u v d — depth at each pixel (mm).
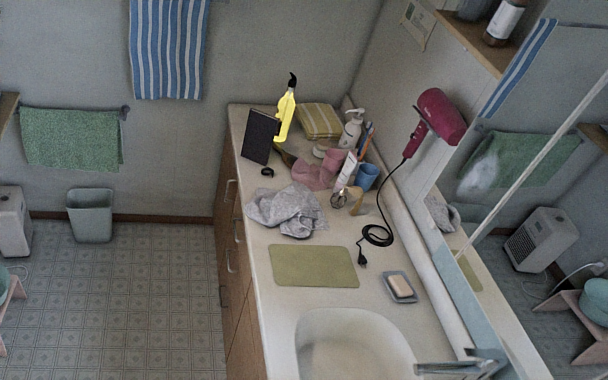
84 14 1667
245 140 1635
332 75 1868
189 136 2085
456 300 1179
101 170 2095
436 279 1257
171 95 1825
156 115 1998
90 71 1836
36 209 2425
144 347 1987
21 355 1920
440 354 1168
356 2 1651
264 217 1446
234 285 1700
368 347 1293
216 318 2116
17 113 1886
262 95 1932
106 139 1974
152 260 2329
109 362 1927
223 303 1960
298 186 1519
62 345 1965
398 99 1522
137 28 1624
